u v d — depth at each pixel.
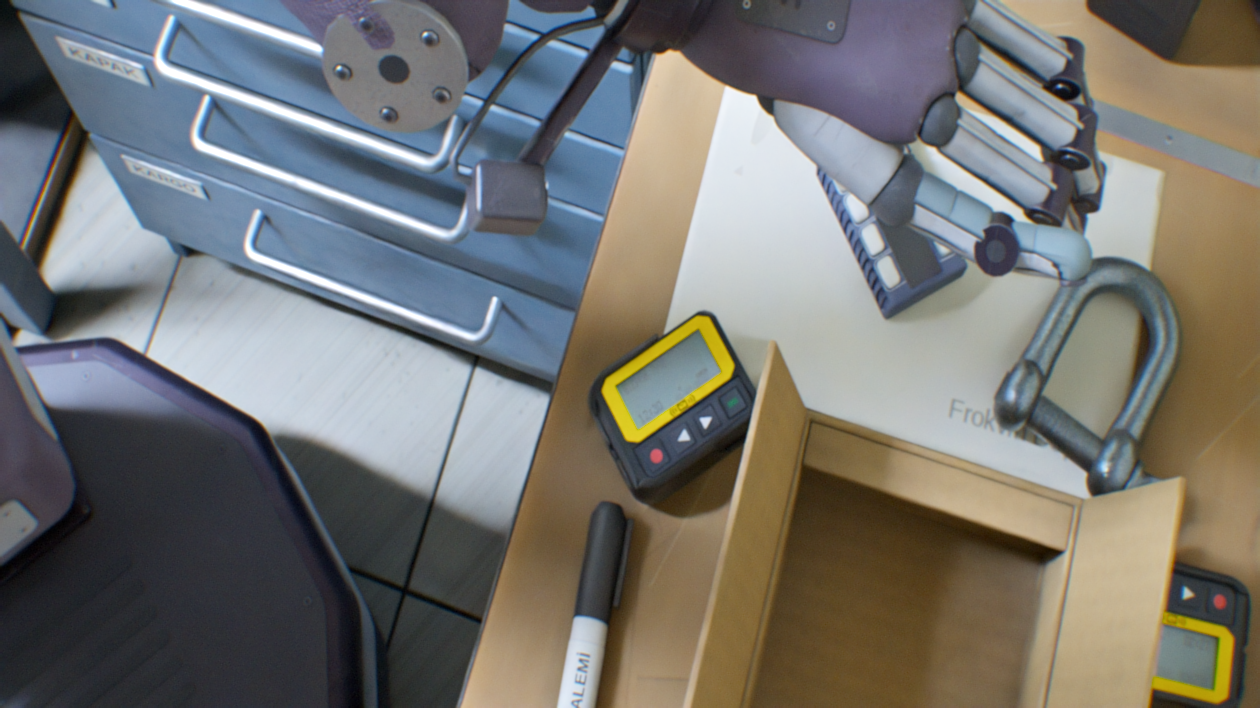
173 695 1.472
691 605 0.882
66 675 1.478
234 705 1.471
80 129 1.893
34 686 1.477
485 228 0.624
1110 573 0.777
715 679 0.751
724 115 0.957
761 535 0.786
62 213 1.880
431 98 0.558
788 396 0.797
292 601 1.495
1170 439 0.902
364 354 1.828
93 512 1.520
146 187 1.653
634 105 1.184
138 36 1.368
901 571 0.881
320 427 1.807
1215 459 0.899
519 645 0.877
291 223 1.596
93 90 1.495
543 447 0.906
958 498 0.818
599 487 0.900
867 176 0.640
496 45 0.574
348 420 1.808
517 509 0.898
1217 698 0.833
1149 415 0.886
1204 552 0.885
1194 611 0.846
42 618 1.494
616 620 0.880
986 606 0.875
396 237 1.533
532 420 1.805
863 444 0.826
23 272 1.741
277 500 1.521
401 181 1.426
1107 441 0.875
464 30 0.553
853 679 0.866
